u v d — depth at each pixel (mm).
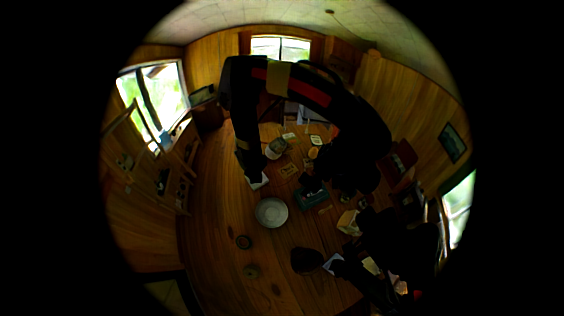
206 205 1005
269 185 471
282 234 344
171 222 564
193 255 511
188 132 1417
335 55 1164
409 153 857
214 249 682
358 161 110
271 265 255
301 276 223
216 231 836
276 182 482
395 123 1196
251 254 278
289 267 253
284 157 571
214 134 1843
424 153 556
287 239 332
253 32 676
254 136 265
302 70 86
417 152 744
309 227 364
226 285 388
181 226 701
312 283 194
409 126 829
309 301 121
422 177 623
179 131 874
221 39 561
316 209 412
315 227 363
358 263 142
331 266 222
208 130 1909
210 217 924
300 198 390
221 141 1707
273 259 274
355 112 90
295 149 610
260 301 117
